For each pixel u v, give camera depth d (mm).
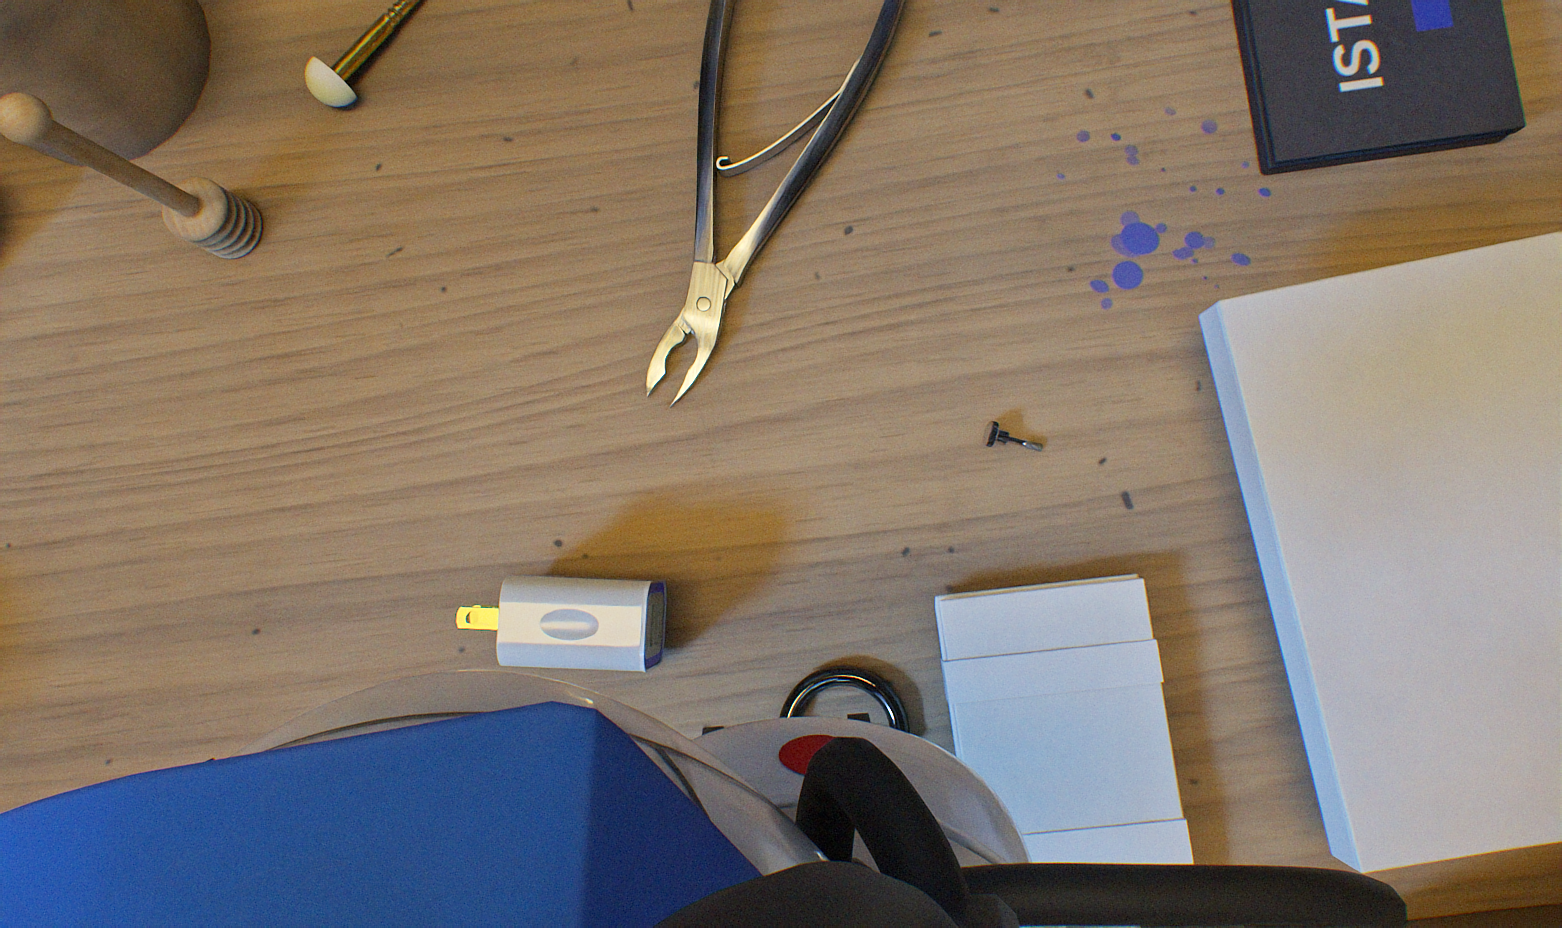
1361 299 326
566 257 400
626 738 60
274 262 408
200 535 400
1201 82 388
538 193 403
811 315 391
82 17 354
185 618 398
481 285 401
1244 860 362
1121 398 379
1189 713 368
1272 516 322
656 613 367
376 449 398
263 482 400
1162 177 386
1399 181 379
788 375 389
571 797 55
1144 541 374
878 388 386
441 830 54
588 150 403
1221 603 370
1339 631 317
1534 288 322
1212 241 382
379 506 396
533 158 404
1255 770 364
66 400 409
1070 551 376
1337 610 318
